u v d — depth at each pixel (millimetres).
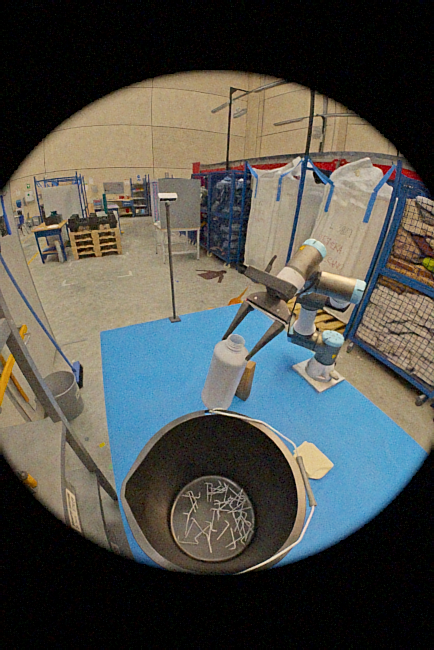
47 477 481
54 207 5207
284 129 9646
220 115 10541
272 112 9939
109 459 1310
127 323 2646
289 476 405
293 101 8562
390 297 1819
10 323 442
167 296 3312
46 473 489
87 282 3668
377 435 727
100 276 3913
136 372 962
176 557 332
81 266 4370
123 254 5138
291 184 2820
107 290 3416
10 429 573
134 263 4582
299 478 387
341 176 2286
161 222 4168
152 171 10746
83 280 3740
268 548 329
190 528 486
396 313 1794
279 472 439
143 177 10717
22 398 1207
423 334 1611
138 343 1134
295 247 3251
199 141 10880
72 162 8986
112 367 979
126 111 8763
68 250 5449
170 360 1037
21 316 1444
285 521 357
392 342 1858
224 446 550
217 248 4720
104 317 2740
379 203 1868
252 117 10822
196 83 9144
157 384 910
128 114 8881
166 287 3592
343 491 573
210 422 514
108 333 1196
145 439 706
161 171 10926
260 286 3788
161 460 467
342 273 2352
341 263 2345
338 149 7294
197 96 9578
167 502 509
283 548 287
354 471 623
